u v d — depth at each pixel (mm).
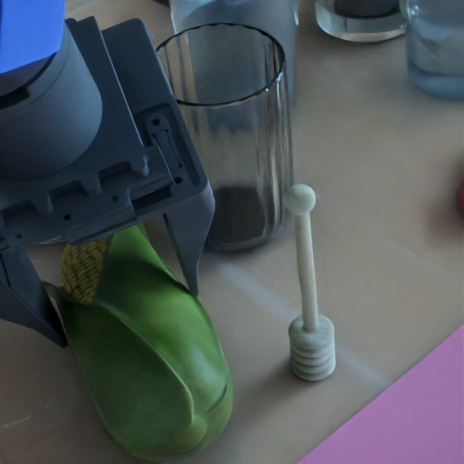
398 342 569
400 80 712
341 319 583
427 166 656
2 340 593
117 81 493
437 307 583
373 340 572
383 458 522
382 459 522
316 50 741
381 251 613
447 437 527
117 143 479
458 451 521
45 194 474
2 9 395
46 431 551
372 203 639
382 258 610
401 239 618
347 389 552
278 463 527
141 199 487
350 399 548
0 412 561
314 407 547
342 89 711
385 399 545
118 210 474
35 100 439
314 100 706
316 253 616
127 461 535
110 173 478
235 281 608
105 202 474
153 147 475
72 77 452
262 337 579
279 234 629
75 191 479
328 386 555
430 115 687
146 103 506
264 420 544
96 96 481
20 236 477
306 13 771
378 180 652
